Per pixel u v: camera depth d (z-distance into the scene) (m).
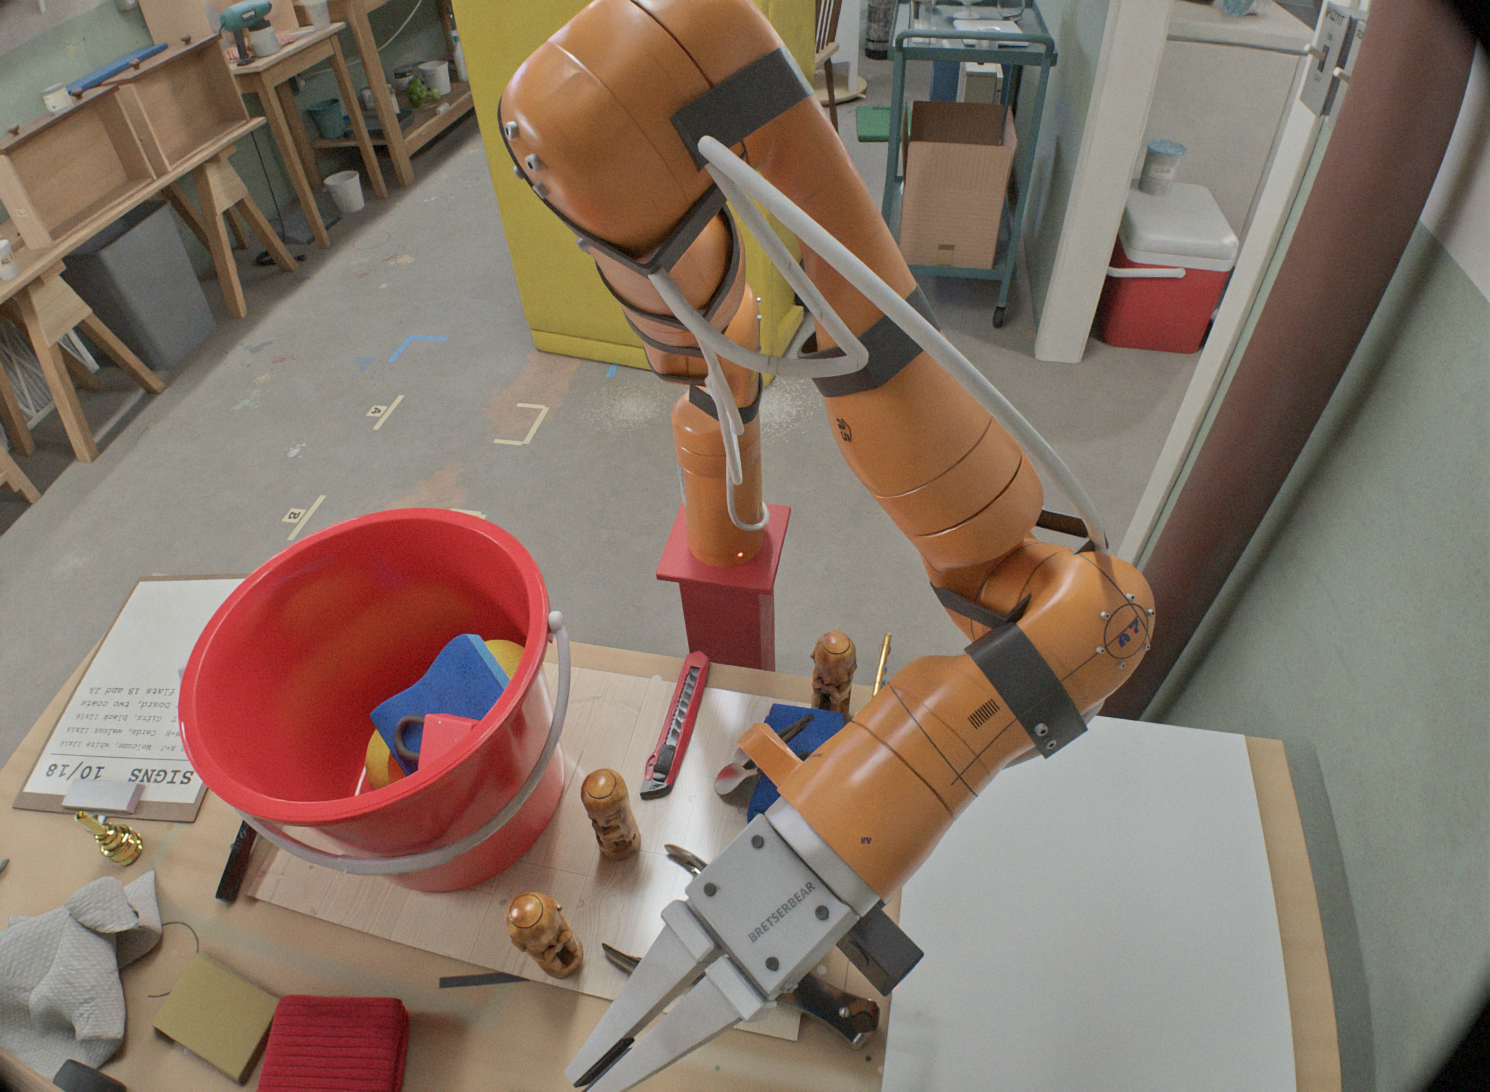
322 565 0.625
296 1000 0.551
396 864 0.537
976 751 0.363
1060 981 0.556
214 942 0.613
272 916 0.629
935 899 0.608
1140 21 1.646
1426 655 0.550
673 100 0.273
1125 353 2.352
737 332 0.688
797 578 1.813
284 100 3.445
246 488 2.170
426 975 0.593
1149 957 0.561
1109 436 2.090
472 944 0.607
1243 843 0.614
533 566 0.582
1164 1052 0.514
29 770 0.733
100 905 0.581
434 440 2.260
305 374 2.561
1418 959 0.487
